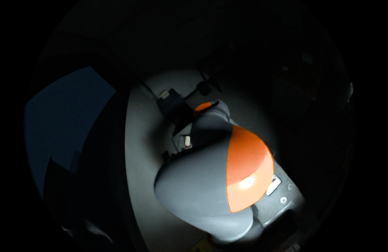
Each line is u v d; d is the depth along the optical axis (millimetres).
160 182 141
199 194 108
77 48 353
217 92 2604
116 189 267
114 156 383
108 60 986
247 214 159
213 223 144
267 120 1591
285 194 407
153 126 1037
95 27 535
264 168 101
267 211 415
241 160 113
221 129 213
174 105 1765
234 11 1678
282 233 252
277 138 1344
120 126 540
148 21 1368
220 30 2072
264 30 1810
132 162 443
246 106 1973
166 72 2343
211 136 229
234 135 163
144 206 300
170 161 165
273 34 2356
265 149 120
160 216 311
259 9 1623
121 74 1174
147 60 1964
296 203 303
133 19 1185
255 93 2001
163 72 2311
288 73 840
